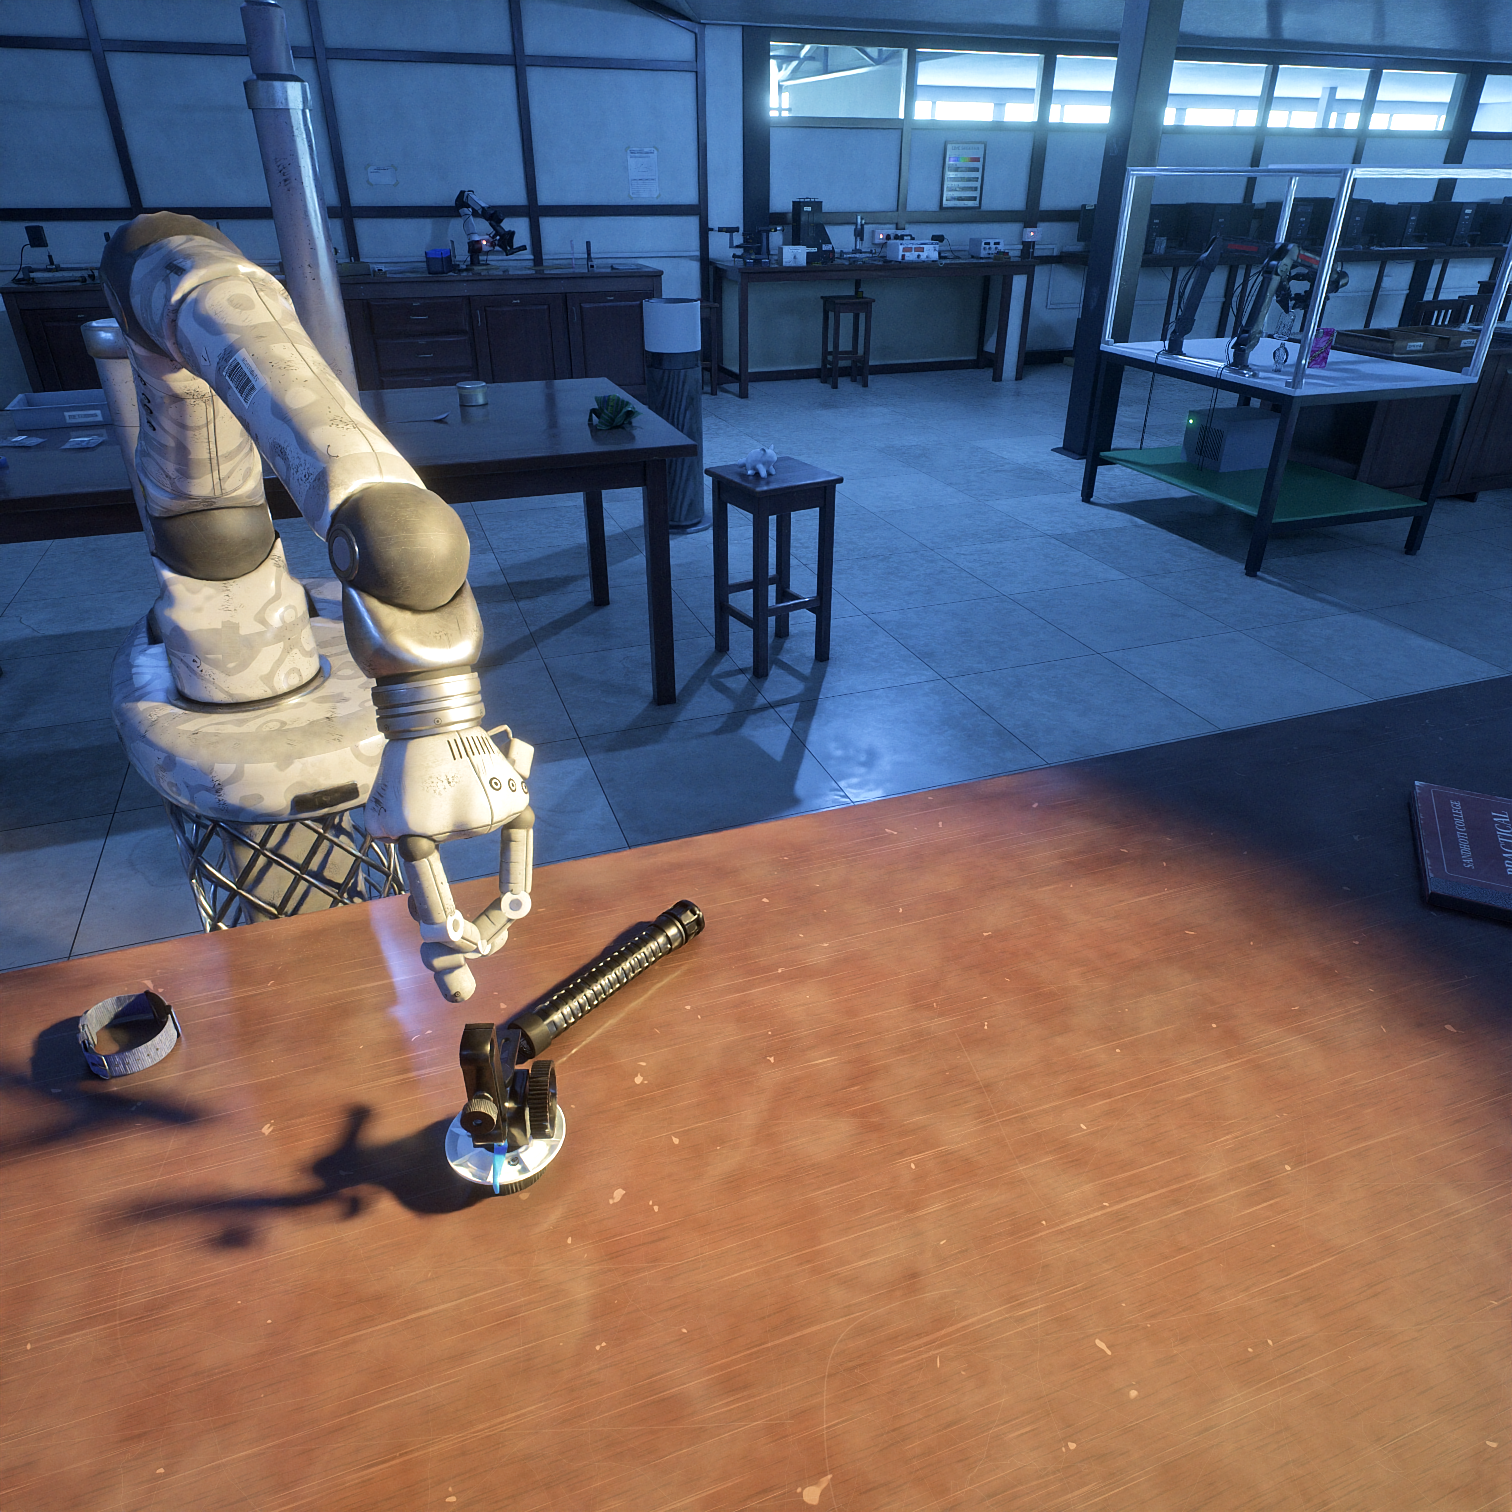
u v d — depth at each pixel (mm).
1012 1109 713
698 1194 653
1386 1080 737
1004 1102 718
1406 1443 527
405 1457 519
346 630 576
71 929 2280
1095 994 813
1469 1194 655
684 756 2964
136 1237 625
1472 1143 690
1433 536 4790
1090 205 8334
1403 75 10978
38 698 3268
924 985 821
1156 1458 520
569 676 3427
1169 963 845
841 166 7728
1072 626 3824
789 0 6715
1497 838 982
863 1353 565
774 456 3204
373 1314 583
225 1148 681
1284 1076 740
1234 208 8786
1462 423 4980
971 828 1017
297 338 634
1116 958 850
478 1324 579
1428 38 8416
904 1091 726
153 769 1033
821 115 11506
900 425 6818
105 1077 732
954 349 8656
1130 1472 514
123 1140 687
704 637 3718
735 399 7561
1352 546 4656
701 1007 798
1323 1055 758
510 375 6916
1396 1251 620
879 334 8374
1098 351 5786
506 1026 779
